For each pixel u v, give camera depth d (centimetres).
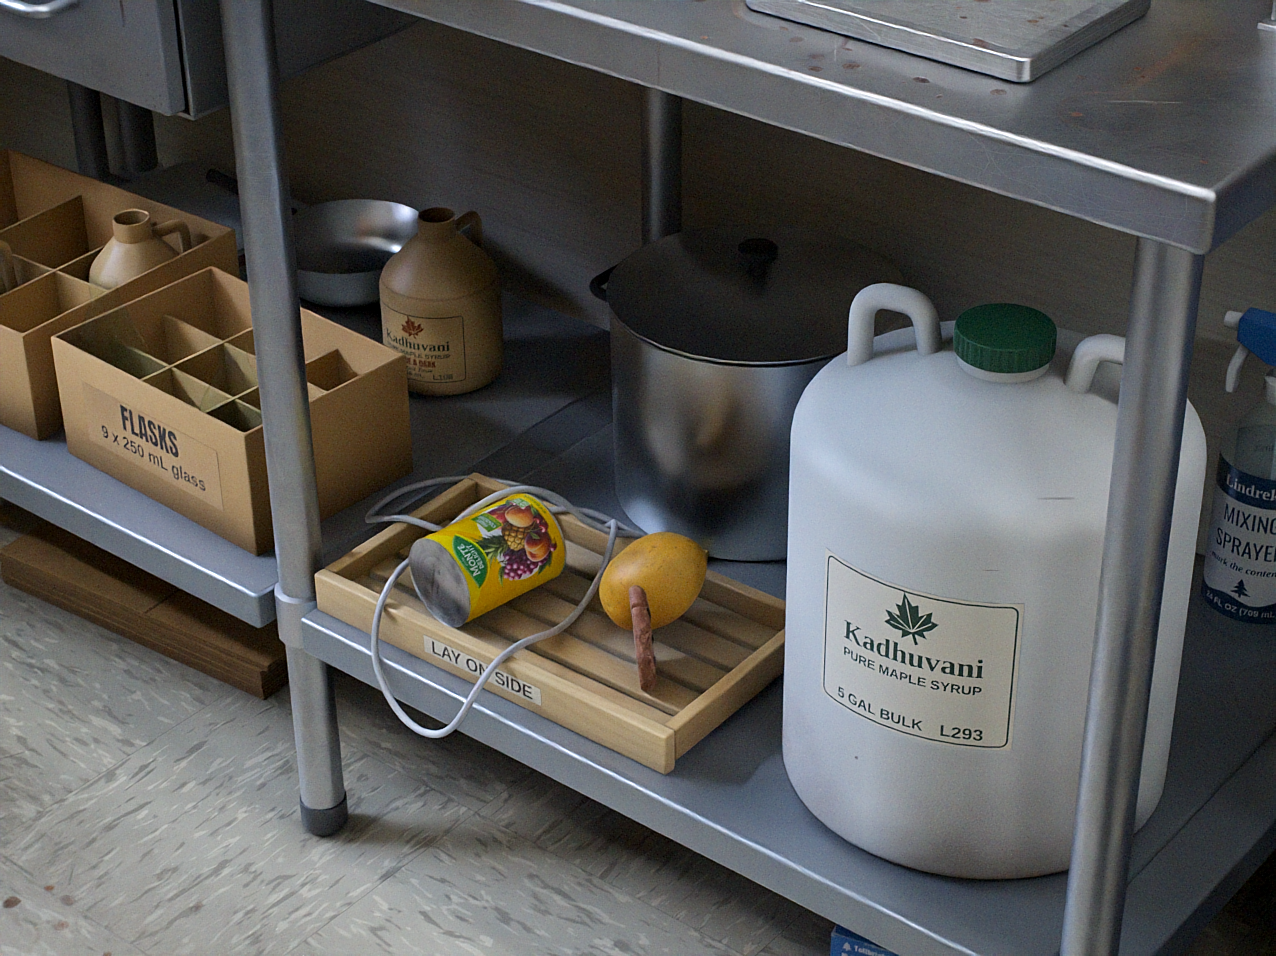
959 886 173.9
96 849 216.7
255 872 213.9
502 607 200.5
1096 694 152.6
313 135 267.1
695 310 203.4
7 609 248.2
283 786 223.8
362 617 200.0
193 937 206.9
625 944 205.7
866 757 172.1
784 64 142.7
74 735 230.5
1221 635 199.3
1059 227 209.8
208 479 210.5
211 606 240.7
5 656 241.3
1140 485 143.6
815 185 225.0
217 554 210.8
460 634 194.2
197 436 209.0
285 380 193.4
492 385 235.1
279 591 205.1
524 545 197.1
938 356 169.0
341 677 237.9
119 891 211.9
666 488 207.9
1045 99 138.1
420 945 205.8
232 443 205.7
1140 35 146.0
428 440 226.6
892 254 222.7
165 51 180.2
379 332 244.3
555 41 152.5
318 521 202.1
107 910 209.9
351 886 212.2
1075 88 139.3
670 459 206.1
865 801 174.0
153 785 224.1
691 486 206.2
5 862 215.3
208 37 182.3
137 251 234.8
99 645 242.8
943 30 144.3
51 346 224.5
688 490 206.6
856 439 165.2
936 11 146.8
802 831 179.1
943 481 160.7
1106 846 157.7
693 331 201.3
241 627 237.6
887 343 175.2
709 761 186.1
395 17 197.4
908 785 171.0
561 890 211.5
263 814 220.5
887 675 167.3
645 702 190.5
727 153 230.2
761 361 198.0
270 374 193.2
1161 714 173.7
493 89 246.4
